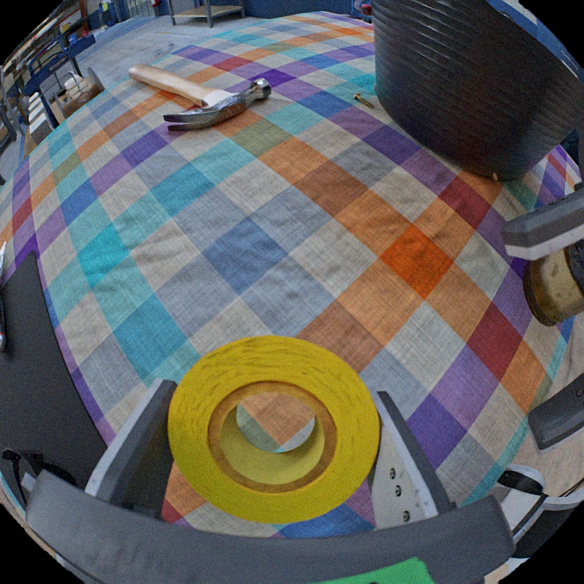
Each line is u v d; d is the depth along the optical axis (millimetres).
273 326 214
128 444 57
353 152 281
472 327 210
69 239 250
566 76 65
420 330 211
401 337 209
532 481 198
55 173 297
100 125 330
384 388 196
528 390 184
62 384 190
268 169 271
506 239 63
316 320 216
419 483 52
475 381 193
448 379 195
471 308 216
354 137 290
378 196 258
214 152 284
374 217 249
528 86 118
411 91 227
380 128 298
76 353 204
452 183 267
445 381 195
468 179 271
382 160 277
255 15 2296
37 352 200
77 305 221
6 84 1062
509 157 216
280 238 242
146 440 62
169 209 257
